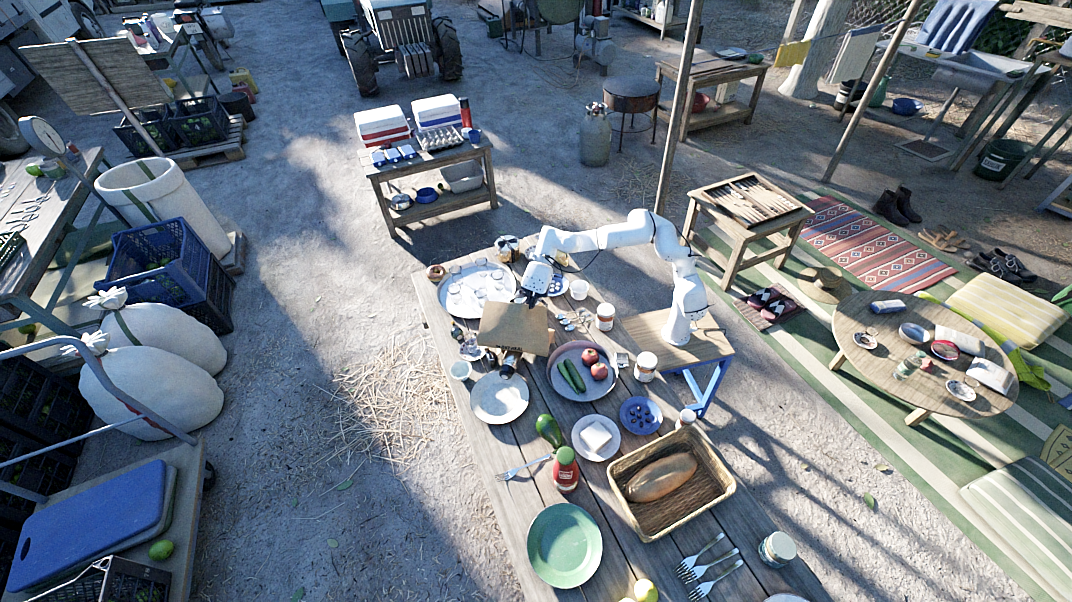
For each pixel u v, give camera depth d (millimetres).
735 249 2693
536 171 4080
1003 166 3719
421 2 4597
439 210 3444
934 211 3529
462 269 2060
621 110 4061
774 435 2210
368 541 1903
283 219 3637
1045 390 2304
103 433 2300
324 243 3395
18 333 2499
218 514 1998
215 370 2507
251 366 2578
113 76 2752
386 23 4592
